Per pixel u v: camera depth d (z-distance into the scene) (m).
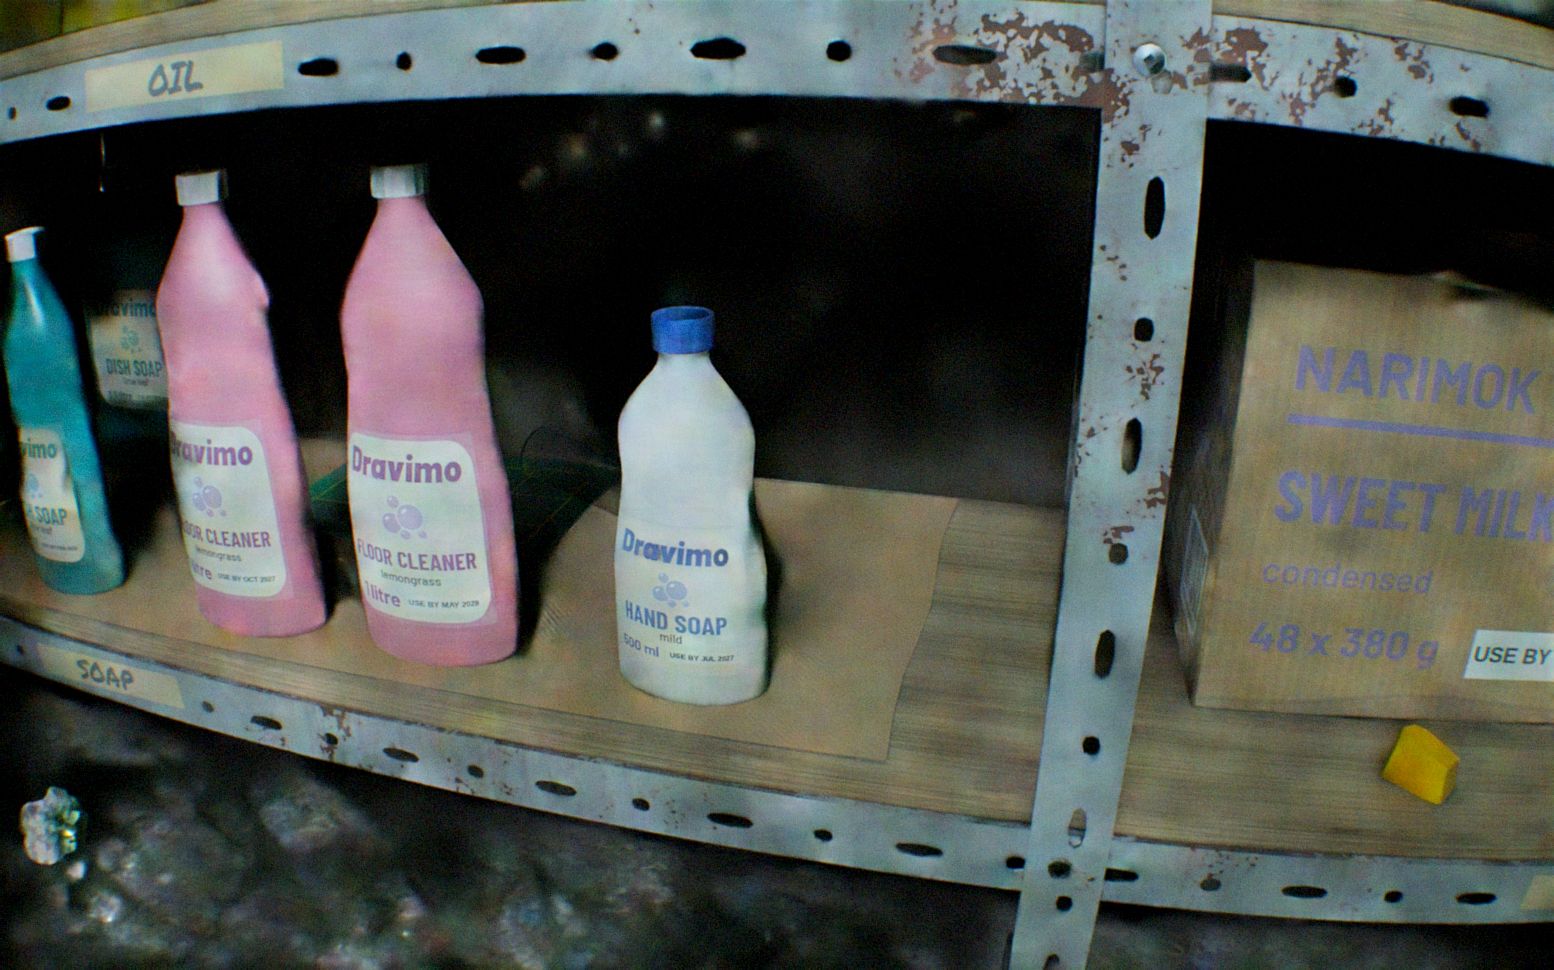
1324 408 0.546
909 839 0.573
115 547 0.726
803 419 0.920
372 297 0.586
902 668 0.662
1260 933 0.633
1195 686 0.616
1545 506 0.537
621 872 0.699
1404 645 0.581
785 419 0.924
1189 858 0.537
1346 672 0.594
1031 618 0.718
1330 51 0.397
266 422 0.637
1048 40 0.424
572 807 0.622
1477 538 0.551
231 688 0.663
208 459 0.637
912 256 0.852
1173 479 0.757
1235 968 0.608
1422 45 0.385
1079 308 0.835
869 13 0.437
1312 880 0.525
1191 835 0.537
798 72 0.453
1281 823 0.523
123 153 0.977
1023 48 0.428
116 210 0.888
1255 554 0.581
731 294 0.898
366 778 0.778
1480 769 0.547
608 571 0.775
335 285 0.985
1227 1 0.404
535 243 0.923
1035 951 0.578
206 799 0.740
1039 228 0.820
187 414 0.635
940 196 0.831
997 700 0.632
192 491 0.650
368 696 0.637
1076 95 0.429
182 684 0.676
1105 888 0.556
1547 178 0.705
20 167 0.875
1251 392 0.551
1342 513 0.563
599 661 0.667
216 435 0.632
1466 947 0.595
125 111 0.538
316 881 0.673
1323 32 0.395
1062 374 0.856
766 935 0.649
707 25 0.454
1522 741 0.566
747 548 0.598
